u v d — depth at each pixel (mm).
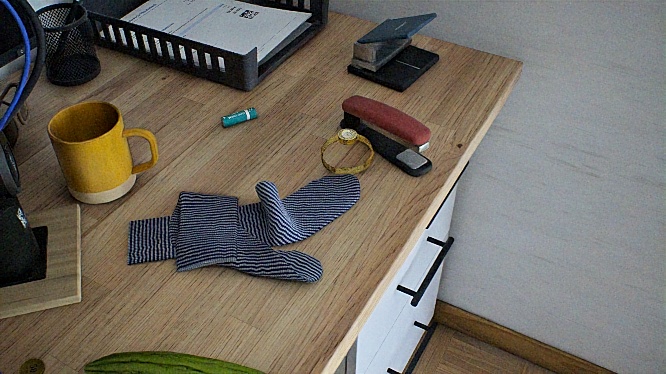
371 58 941
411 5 1069
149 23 1071
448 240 1126
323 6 1048
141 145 836
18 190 595
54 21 1029
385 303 1016
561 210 1165
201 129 863
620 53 939
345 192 764
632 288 1189
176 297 648
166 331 617
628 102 978
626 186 1068
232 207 731
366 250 699
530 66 1026
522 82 1051
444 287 1458
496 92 937
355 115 829
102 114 754
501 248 1297
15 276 647
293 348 604
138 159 814
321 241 709
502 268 1330
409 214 742
